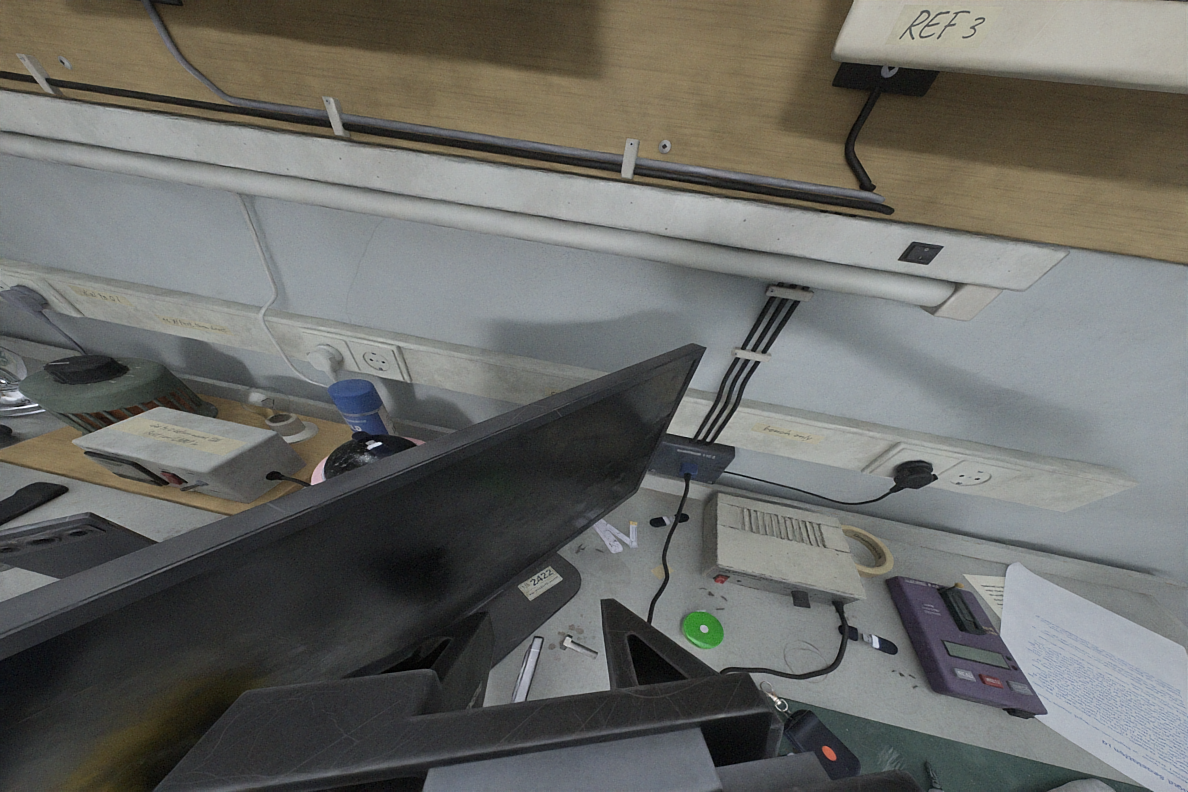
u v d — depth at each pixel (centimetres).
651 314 41.0
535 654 27.3
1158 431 39.4
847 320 37.0
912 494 55.4
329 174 30.3
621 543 53.2
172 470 44.2
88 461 51.9
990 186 26.0
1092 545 56.0
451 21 25.1
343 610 18.7
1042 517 53.5
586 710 5.6
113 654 11.2
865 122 24.8
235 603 13.3
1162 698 44.1
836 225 25.9
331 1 25.6
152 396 53.3
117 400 50.4
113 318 57.7
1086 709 41.9
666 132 27.3
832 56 15.5
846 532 59.1
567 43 24.8
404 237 39.9
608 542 51.6
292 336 52.2
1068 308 32.2
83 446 44.0
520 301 43.2
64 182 43.3
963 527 59.1
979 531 59.0
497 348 49.7
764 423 46.5
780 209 25.8
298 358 55.9
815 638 45.1
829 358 40.7
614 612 10.5
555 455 24.1
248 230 43.3
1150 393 36.5
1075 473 42.6
